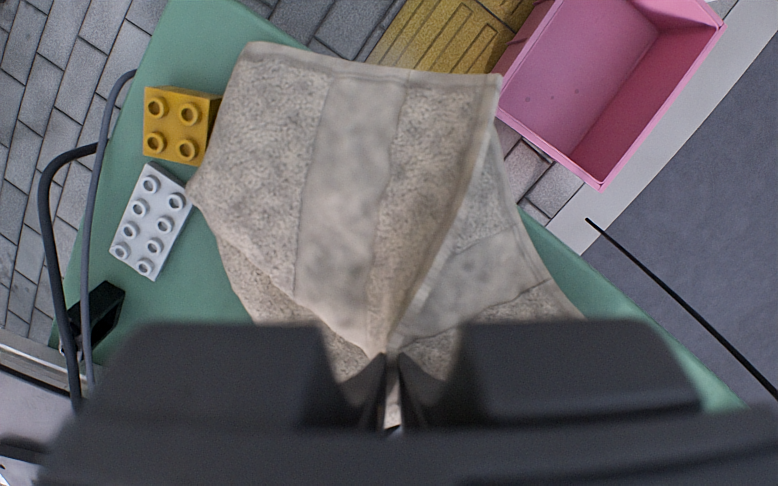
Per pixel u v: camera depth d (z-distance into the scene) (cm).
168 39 16.9
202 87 17.8
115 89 18.1
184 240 21.2
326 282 16.2
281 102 15.6
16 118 90.7
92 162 95.4
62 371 23.9
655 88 70.4
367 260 16.3
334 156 15.5
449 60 83.5
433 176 15.4
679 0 61.2
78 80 86.4
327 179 15.5
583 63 81.4
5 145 93.8
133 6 79.5
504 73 66.4
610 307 22.0
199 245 21.3
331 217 15.8
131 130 18.7
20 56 83.6
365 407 7.5
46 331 120.7
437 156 15.5
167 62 17.3
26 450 23.6
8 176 97.5
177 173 19.6
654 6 69.3
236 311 23.0
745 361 28.2
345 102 15.9
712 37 60.3
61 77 86.3
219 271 21.9
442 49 82.2
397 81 16.2
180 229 20.3
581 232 98.4
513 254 18.7
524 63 82.2
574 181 93.1
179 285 22.5
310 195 15.5
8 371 20.6
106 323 23.1
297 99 15.7
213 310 23.1
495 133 17.9
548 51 80.9
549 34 79.4
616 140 75.0
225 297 22.7
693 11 61.1
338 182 15.5
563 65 81.9
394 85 16.2
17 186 98.7
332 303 16.3
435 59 83.2
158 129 16.8
